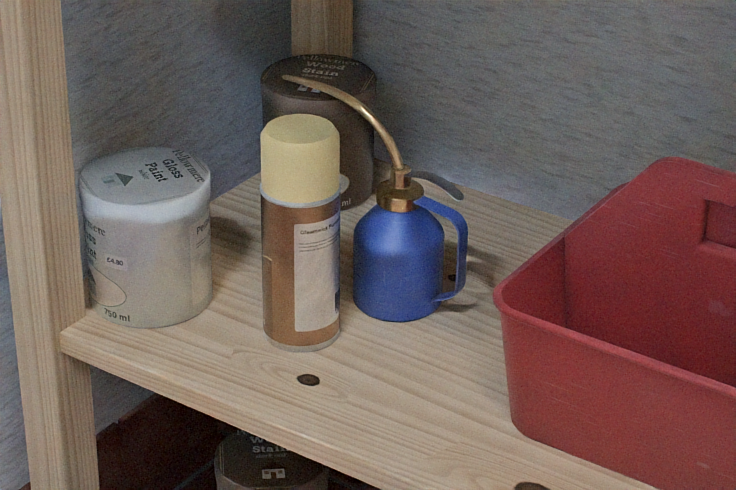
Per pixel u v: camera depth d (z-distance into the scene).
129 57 1.558
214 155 1.715
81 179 1.420
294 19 1.664
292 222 1.354
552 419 1.286
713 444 1.204
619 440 1.256
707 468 1.219
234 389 1.367
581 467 1.283
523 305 1.316
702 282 1.292
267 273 1.394
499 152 1.676
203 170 1.437
